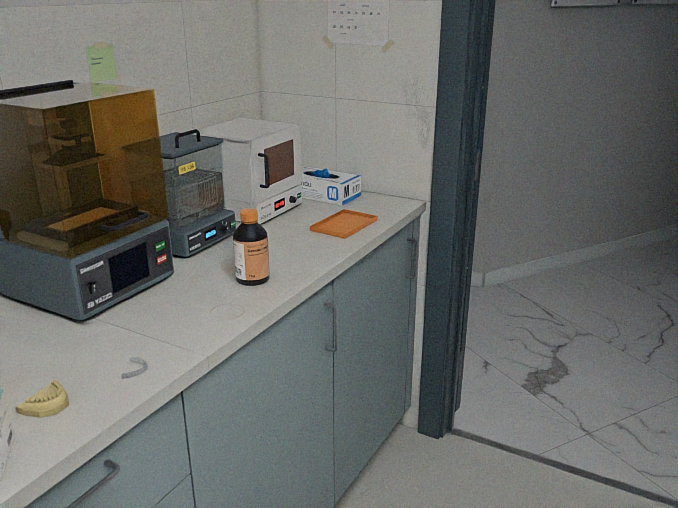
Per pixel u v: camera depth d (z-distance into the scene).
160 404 1.120
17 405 1.073
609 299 3.412
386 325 2.019
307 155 2.238
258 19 2.147
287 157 1.909
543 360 2.863
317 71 2.105
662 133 3.823
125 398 1.091
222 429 1.332
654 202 4.020
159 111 1.844
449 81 1.880
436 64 1.900
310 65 2.110
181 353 1.223
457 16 1.805
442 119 1.931
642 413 2.510
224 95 2.077
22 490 0.898
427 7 1.855
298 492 1.702
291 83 2.170
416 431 2.412
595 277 3.667
